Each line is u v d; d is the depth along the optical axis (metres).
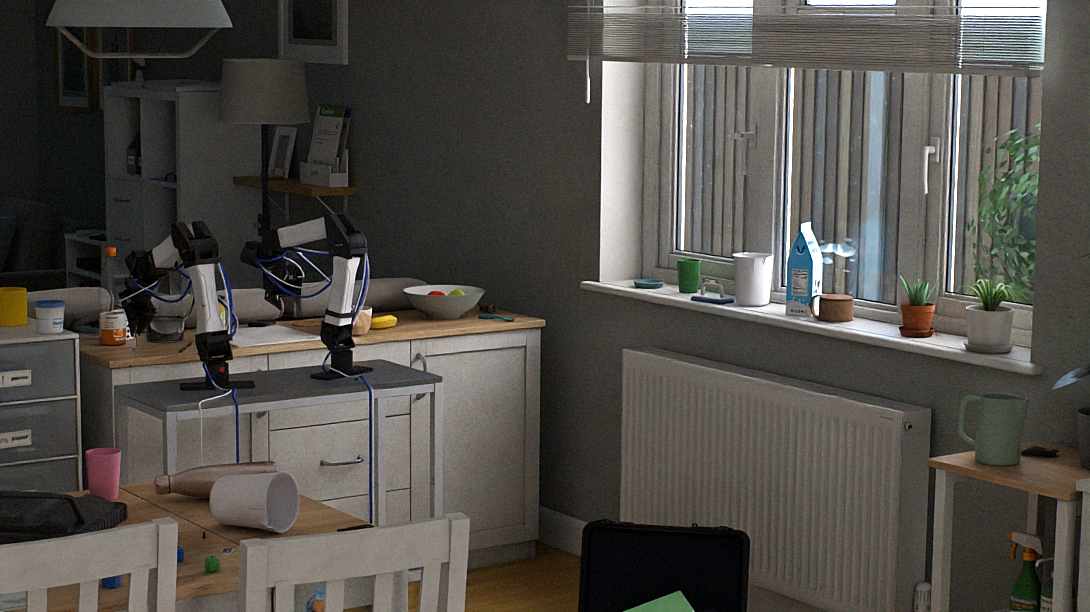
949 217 5.493
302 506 4.193
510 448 6.502
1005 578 5.146
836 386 5.607
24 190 10.353
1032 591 4.795
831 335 5.544
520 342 6.463
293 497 4.031
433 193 7.260
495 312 6.619
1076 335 4.897
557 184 6.627
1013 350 5.199
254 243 5.771
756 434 5.713
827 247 5.883
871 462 5.339
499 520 6.512
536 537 6.598
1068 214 4.889
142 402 5.329
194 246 5.439
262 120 7.380
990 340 5.138
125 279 5.795
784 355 5.775
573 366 6.631
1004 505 5.130
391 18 7.407
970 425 5.205
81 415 5.861
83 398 5.839
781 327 5.776
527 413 6.514
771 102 5.992
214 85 8.129
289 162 8.062
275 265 5.735
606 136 6.421
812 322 5.651
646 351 6.144
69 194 10.071
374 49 7.524
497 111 6.883
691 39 5.872
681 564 5.465
